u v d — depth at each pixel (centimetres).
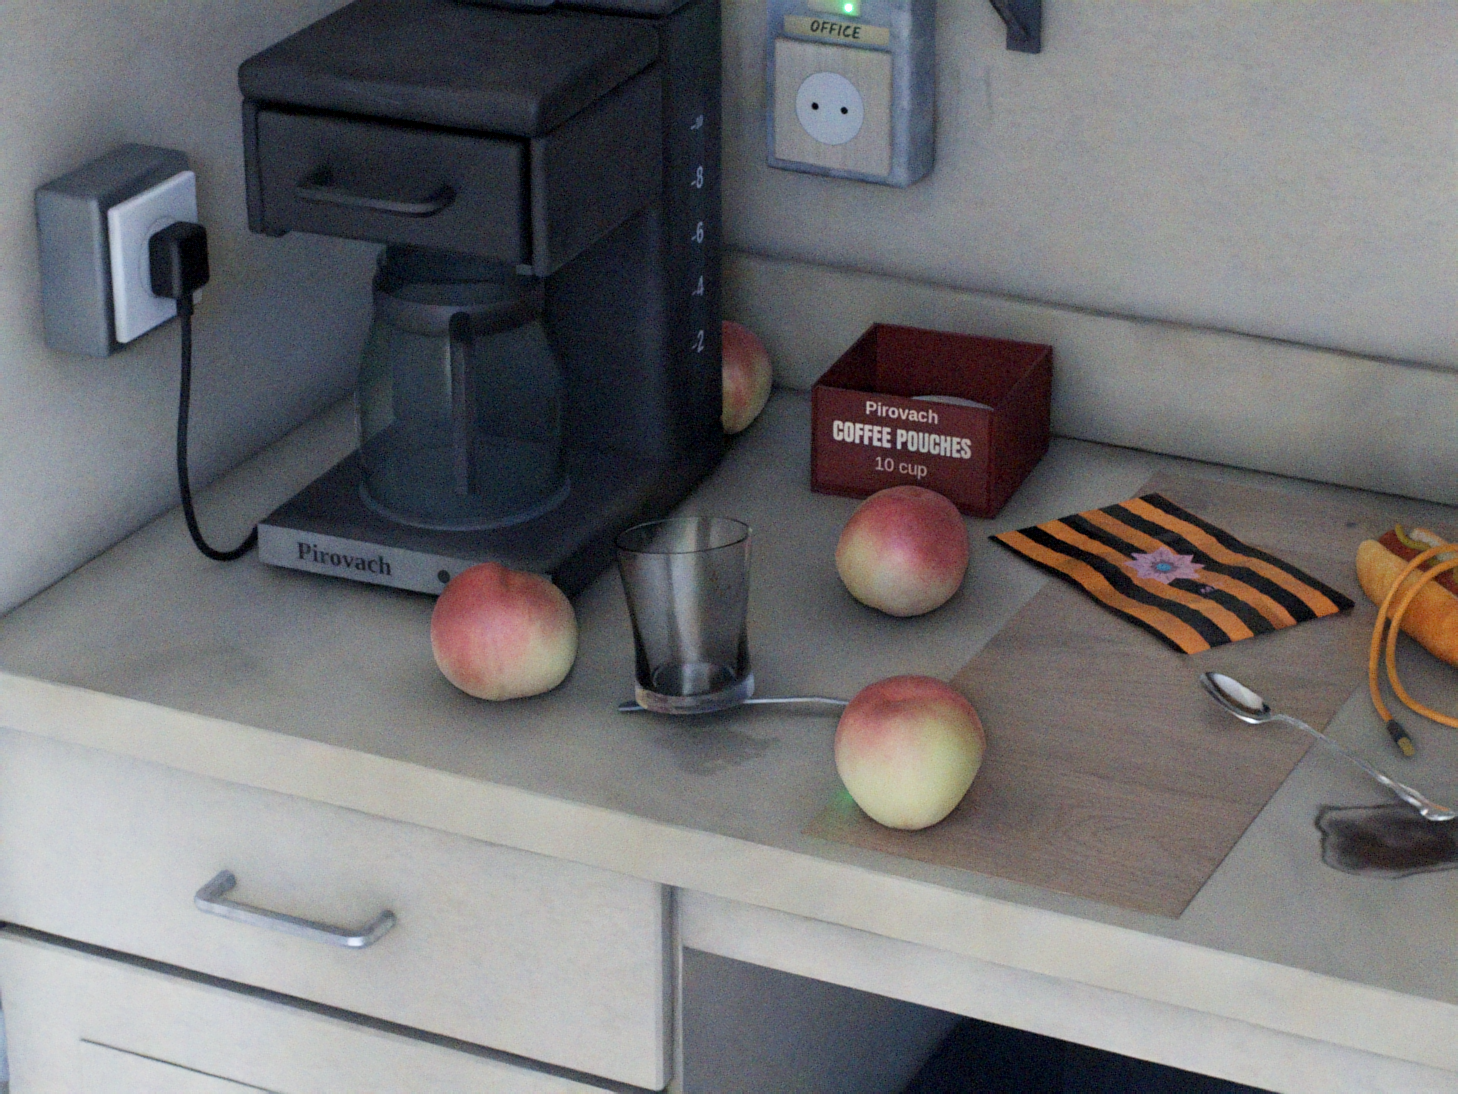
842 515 248.7
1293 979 196.5
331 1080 231.2
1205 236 252.4
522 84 222.6
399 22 234.0
